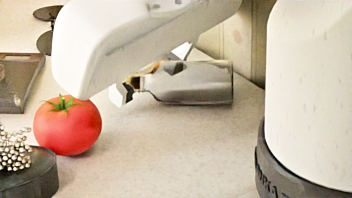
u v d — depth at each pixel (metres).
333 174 0.456
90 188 0.724
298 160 0.469
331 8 0.414
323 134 0.448
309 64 0.436
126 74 0.762
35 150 0.730
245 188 0.704
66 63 0.728
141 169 0.739
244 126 0.778
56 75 0.748
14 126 0.813
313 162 0.461
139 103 0.826
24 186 0.694
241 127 0.777
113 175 0.736
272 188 0.489
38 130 0.745
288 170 0.478
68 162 0.757
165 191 0.711
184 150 0.756
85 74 0.717
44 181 0.705
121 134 0.786
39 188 0.703
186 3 0.739
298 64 0.443
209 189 0.707
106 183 0.727
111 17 0.711
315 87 0.439
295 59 0.443
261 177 0.501
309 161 0.463
